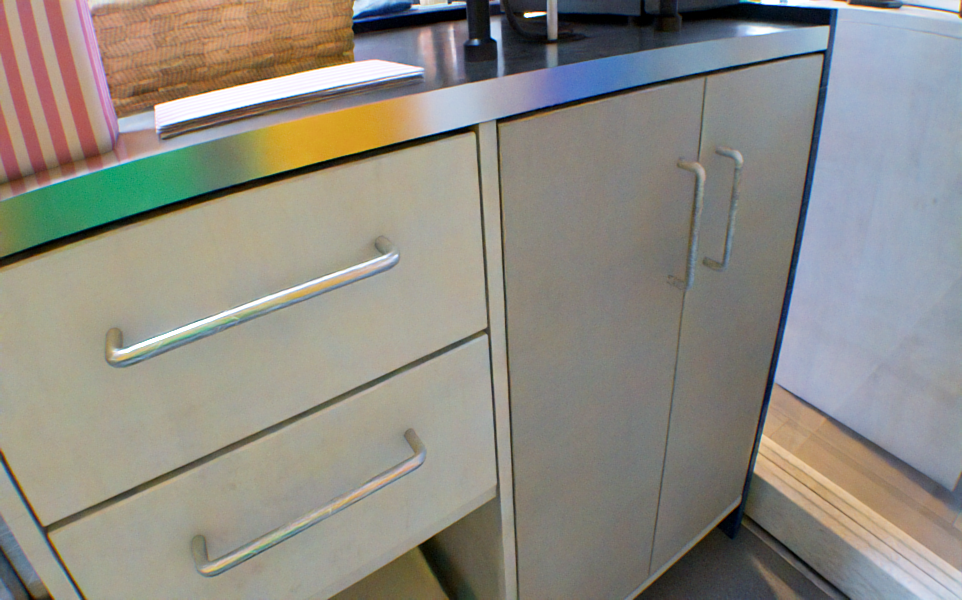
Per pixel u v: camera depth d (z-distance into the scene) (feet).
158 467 1.249
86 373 1.091
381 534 1.742
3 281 0.945
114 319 1.092
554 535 2.317
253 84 1.486
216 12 1.594
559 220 1.717
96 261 1.038
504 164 1.525
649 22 2.500
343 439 1.533
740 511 3.550
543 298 1.794
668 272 2.148
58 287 1.009
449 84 1.385
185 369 1.216
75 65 1.022
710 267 2.237
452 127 1.387
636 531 2.752
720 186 2.160
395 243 1.420
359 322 1.437
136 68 1.531
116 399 1.145
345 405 1.499
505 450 1.952
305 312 1.341
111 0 1.405
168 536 1.320
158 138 1.163
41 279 0.986
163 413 1.217
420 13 3.262
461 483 1.877
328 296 1.362
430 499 1.816
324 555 1.635
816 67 2.308
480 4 1.647
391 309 1.480
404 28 3.190
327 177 1.261
